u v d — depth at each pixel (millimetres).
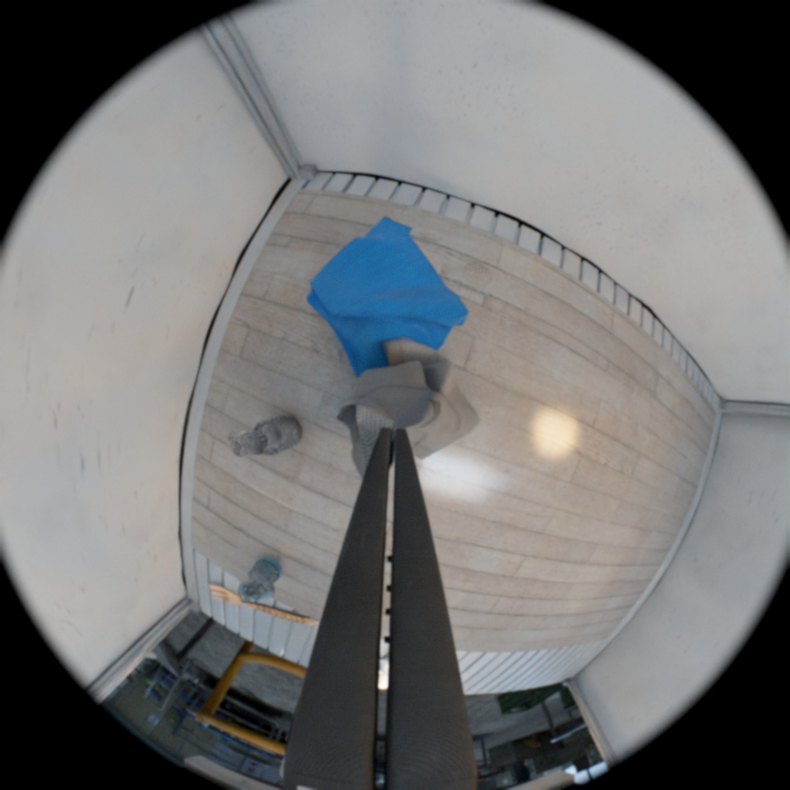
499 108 147
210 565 421
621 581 382
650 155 79
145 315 239
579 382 373
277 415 395
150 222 167
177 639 1403
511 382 379
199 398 404
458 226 371
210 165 196
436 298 349
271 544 407
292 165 330
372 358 365
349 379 388
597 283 376
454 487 388
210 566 422
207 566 426
